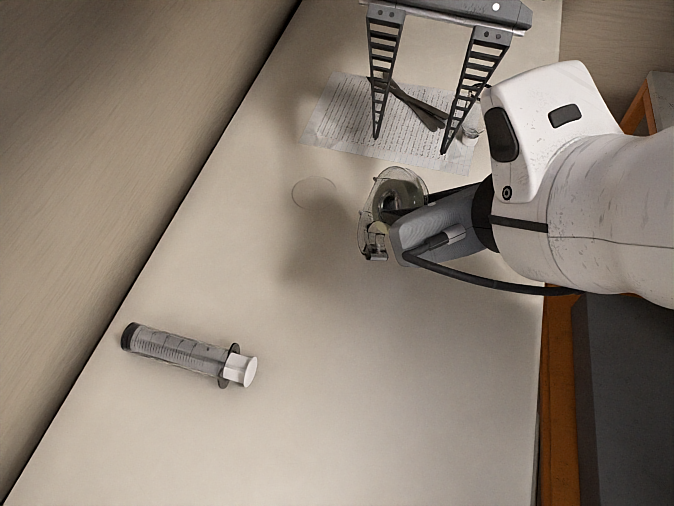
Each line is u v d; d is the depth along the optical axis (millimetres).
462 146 694
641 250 215
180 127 633
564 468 1090
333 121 729
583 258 253
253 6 759
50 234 456
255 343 535
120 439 482
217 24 666
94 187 500
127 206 561
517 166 279
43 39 402
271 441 478
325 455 469
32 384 476
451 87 767
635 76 1007
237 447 475
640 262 218
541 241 270
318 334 539
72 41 432
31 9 385
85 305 527
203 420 490
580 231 248
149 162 583
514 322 542
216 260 596
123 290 589
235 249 605
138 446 478
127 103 521
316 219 628
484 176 662
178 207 672
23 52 387
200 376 516
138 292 574
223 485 457
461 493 449
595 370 1108
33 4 386
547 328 1297
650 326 1165
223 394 504
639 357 1123
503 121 278
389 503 445
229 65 725
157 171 604
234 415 492
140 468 467
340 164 681
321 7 901
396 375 512
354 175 669
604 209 233
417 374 512
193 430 485
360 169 674
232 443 477
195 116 663
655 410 1056
